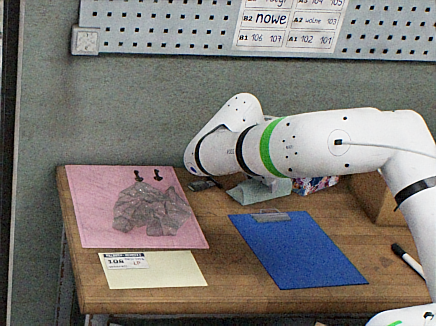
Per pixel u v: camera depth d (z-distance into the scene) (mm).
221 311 1662
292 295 1675
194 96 2035
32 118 2042
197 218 1922
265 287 1694
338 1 1882
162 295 1650
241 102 1783
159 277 1704
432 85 2064
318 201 2027
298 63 1999
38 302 2434
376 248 1851
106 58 1954
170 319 2518
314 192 2067
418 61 2019
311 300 1664
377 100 2080
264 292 1678
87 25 1876
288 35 1926
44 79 1977
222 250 1808
